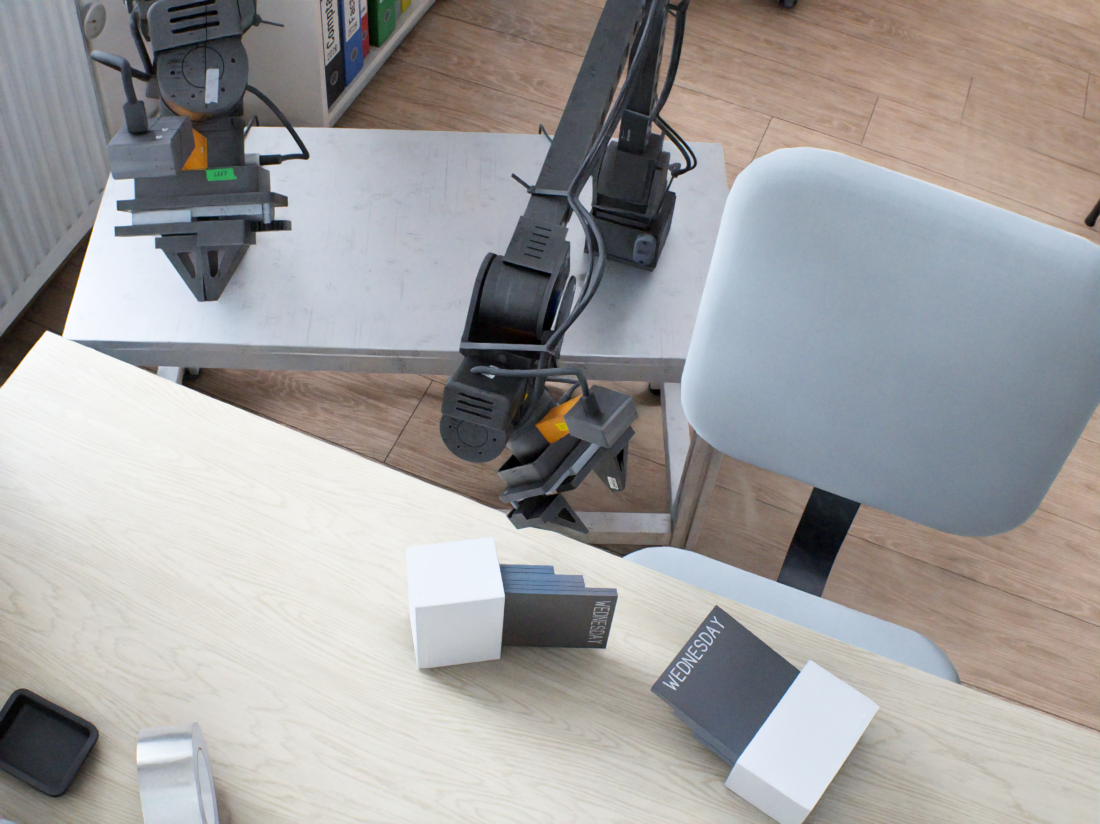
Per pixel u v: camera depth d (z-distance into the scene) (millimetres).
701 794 1098
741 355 1373
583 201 1766
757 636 1192
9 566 1191
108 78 2336
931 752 1128
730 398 1422
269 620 1176
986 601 2068
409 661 1160
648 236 1643
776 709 1085
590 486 2166
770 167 1215
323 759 1100
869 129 2749
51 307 2337
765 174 1219
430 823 1071
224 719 1115
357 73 2626
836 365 1320
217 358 1616
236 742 1103
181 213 826
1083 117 2839
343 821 1067
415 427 2219
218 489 1257
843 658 1182
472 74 2780
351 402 2243
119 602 1177
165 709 1117
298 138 859
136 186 825
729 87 2802
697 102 2764
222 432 1297
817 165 1193
